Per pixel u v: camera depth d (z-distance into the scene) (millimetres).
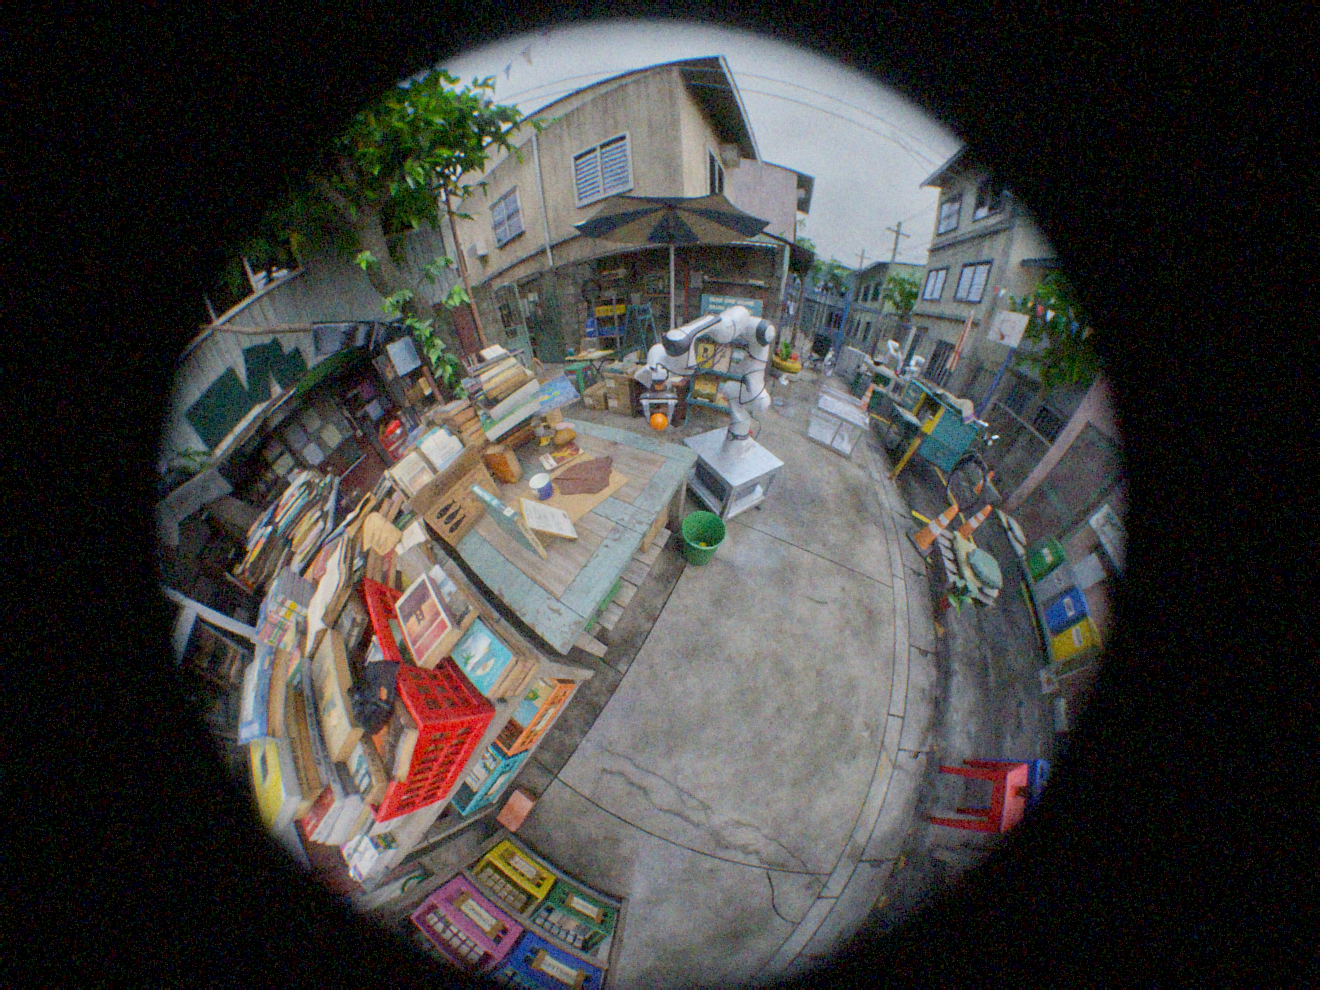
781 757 574
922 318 2742
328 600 199
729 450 1195
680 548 1319
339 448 1416
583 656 958
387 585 400
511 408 672
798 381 3342
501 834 308
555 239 2717
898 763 335
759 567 1201
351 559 280
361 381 1422
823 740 572
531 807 447
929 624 738
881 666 707
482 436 808
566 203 2069
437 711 205
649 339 3774
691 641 984
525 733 521
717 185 1891
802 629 944
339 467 1478
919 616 796
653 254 2493
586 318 3882
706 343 1627
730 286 2433
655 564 1263
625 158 1203
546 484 794
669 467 922
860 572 1084
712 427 2169
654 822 450
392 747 119
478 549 708
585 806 498
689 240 1457
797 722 662
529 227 2597
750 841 329
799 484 1609
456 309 1996
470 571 987
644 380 706
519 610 570
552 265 3283
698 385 1862
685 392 2028
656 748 680
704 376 1798
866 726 541
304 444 952
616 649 979
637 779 590
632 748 683
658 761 641
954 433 1019
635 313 2144
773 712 718
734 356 1556
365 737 119
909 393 1551
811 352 3749
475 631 368
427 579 368
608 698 833
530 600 591
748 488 1309
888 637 791
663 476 889
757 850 288
